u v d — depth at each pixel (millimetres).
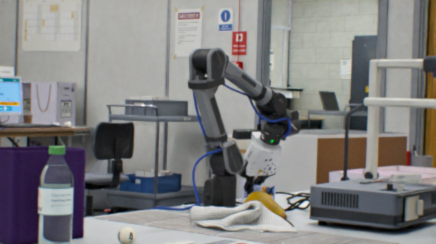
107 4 8446
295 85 13067
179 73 7920
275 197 2802
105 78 8465
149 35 8131
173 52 7961
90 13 8582
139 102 7131
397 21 6657
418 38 6537
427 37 6941
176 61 7940
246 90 2466
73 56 8723
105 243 1840
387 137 3998
